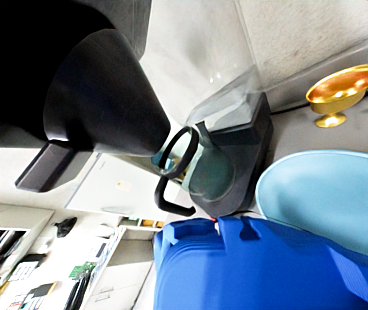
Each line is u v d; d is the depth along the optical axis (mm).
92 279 1206
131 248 1548
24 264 1017
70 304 1087
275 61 187
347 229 106
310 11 132
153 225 1484
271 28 157
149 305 1257
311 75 170
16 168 987
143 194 1159
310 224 125
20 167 999
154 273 1443
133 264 1353
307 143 170
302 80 181
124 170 1021
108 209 976
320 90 147
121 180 1014
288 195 152
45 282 1177
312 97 151
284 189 158
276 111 241
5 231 899
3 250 864
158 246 56
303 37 151
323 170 127
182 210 171
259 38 171
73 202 829
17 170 991
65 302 1079
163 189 151
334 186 124
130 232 1679
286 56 175
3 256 816
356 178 107
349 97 115
